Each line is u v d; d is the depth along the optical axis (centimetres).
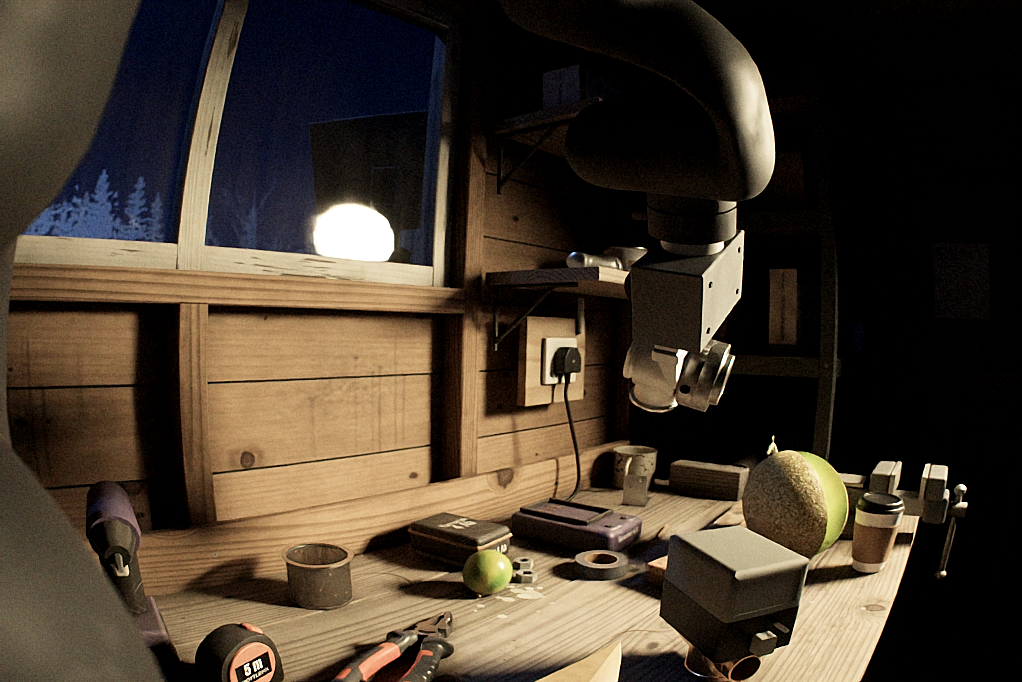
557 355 100.3
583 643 50.8
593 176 40.5
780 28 137.0
